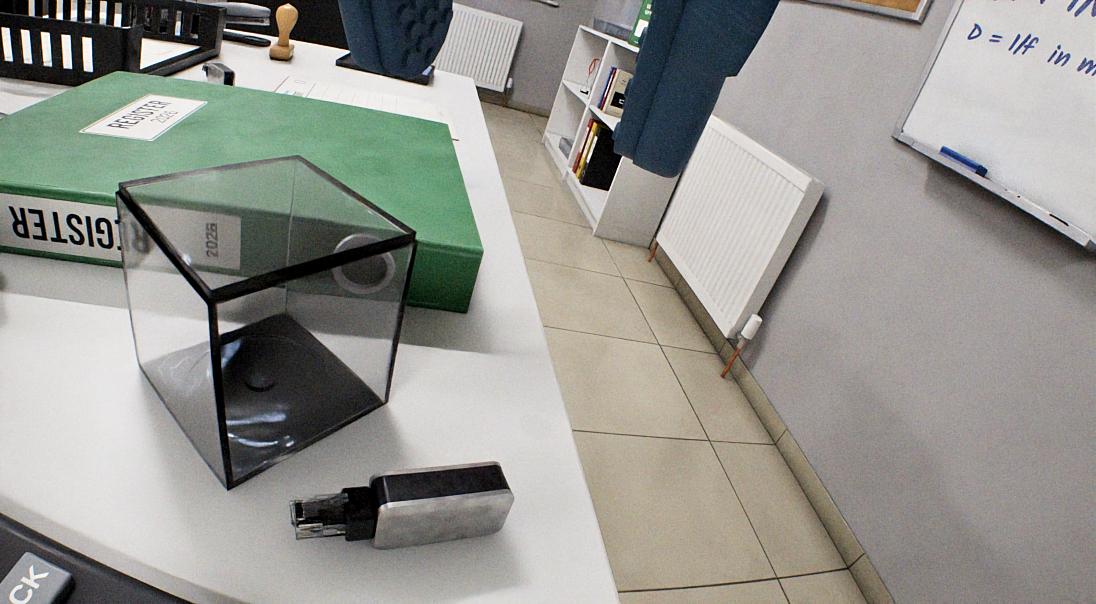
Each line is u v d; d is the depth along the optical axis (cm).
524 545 18.3
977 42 101.3
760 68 190.4
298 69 64.5
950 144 109.3
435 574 16.3
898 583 107.4
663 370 174.3
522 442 22.6
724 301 182.1
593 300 199.0
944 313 109.5
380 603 14.8
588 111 288.1
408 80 74.3
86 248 21.5
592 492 121.6
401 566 16.1
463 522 17.0
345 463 18.7
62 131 24.7
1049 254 85.6
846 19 146.9
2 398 14.8
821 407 143.9
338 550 15.8
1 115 31.0
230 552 14.4
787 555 121.0
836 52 151.2
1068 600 70.4
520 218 242.4
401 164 34.7
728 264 182.7
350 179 30.0
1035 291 88.1
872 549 117.1
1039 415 84.0
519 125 397.1
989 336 97.5
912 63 122.3
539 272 204.1
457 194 32.8
